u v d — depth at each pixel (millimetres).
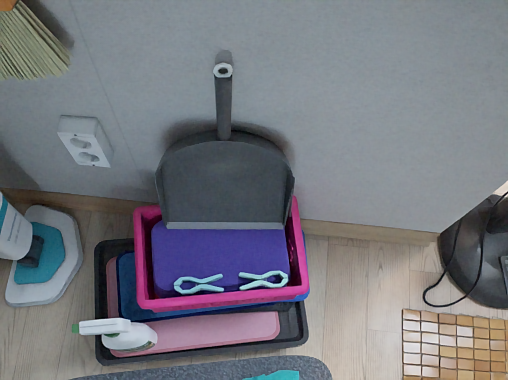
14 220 928
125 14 528
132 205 1142
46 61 546
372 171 845
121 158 906
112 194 1095
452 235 1141
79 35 569
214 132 747
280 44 557
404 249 1161
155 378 1052
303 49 561
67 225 1143
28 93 710
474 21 458
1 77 577
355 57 562
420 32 498
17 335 1089
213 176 813
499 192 1211
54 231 1131
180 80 648
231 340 1018
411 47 527
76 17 534
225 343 1015
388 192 923
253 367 1063
